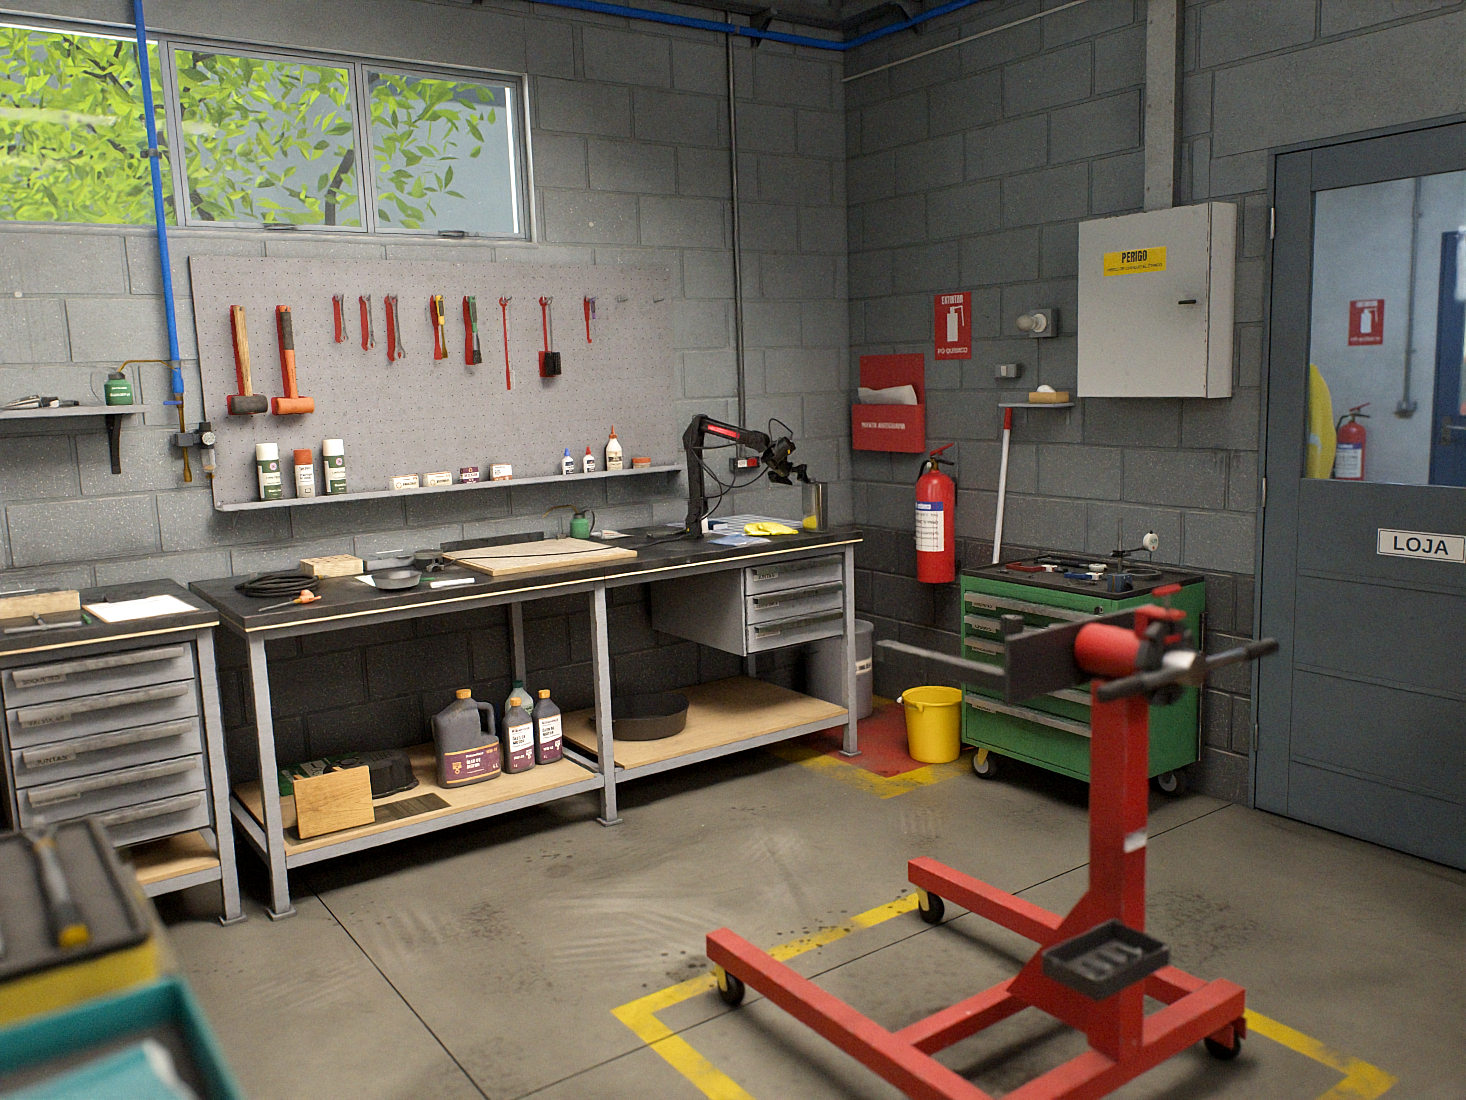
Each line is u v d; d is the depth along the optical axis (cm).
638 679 479.5
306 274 386.7
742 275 488.5
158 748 316.4
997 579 401.8
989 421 462.9
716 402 487.6
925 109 471.6
